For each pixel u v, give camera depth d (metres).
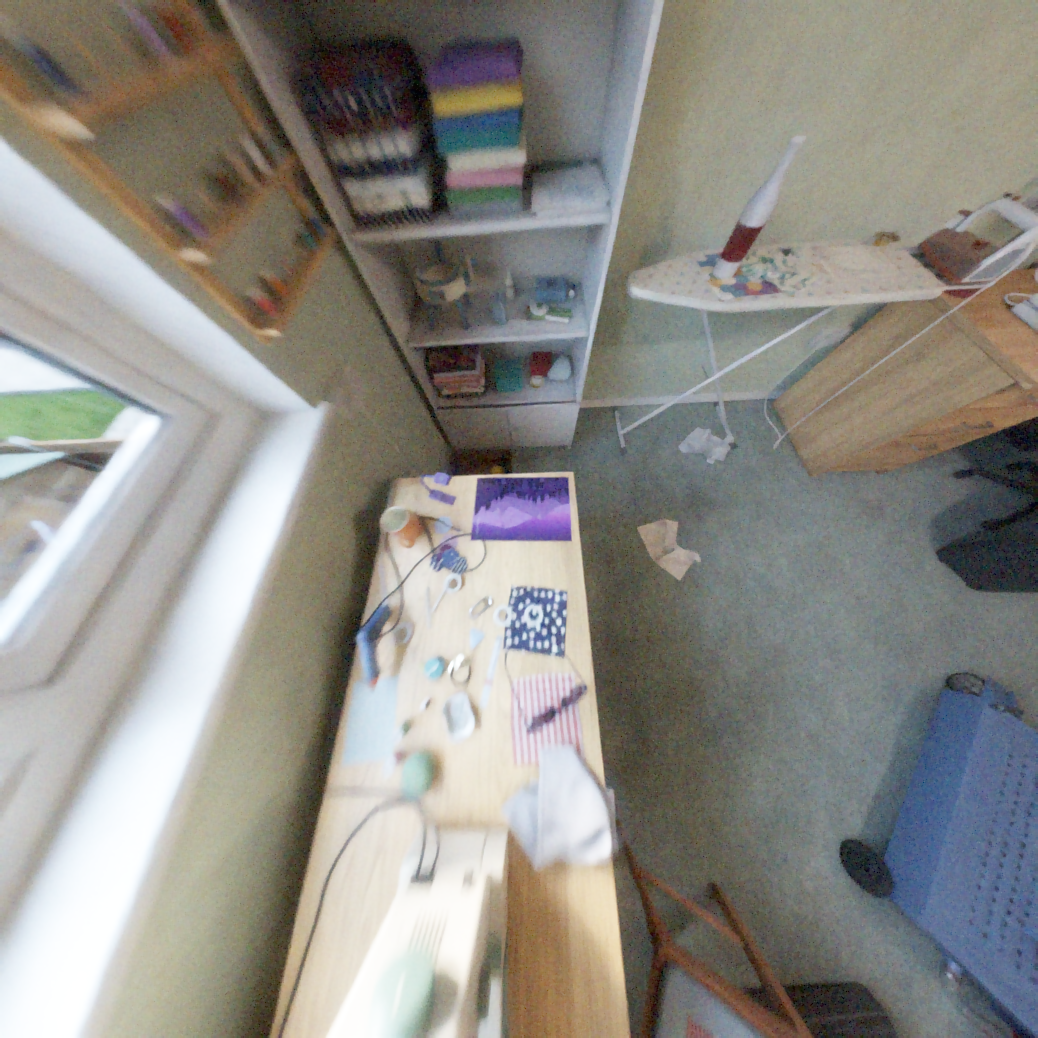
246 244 0.505
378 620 0.585
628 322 1.275
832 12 0.606
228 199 0.476
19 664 0.350
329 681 0.673
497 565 0.675
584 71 0.655
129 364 0.454
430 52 0.631
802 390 1.528
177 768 0.377
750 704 1.102
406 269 1.033
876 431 1.204
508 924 0.433
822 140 0.775
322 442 0.639
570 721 0.535
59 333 0.387
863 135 0.767
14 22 0.280
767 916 0.874
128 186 0.357
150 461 0.474
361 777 0.520
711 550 1.369
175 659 0.436
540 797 0.482
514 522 0.720
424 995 0.258
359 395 0.740
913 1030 0.772
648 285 0.898
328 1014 0.407
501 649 0.597
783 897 0.888
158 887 0.366
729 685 1.133
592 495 1.538
